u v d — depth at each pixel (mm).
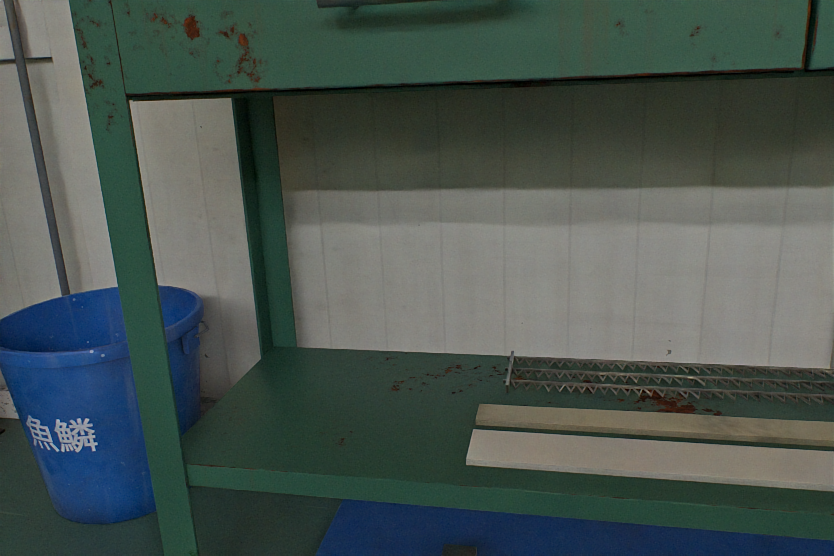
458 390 939
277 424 868
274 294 1097
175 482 791
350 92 633
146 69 645
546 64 574
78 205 1203
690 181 993
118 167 691
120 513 1003
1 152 1203
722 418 821
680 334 1060
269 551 937
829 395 872
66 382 912
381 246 1115
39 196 1213
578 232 1046
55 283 1259
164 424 771
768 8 531
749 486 702
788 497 682
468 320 1122
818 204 969
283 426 862
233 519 1009
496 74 584
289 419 879
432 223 1087
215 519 1010
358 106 1057
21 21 1102
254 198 1045
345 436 832
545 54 572
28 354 892
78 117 1130
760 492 692
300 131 1086
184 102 1110
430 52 590
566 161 1019
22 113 1173
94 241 1192
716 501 681
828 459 729
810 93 931
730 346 1050
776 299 1017
